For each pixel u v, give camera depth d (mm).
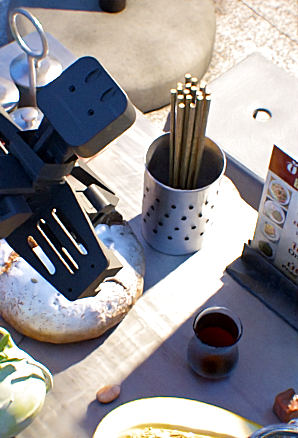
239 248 1212
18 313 1082
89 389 1080
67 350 1110
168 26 2088
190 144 1092
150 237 1195
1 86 1245
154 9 2117
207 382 1093
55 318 1072
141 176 1278
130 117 592
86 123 582
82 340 1119
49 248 642
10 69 1271
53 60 1283
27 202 619
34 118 1190
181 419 975
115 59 2019
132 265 1113
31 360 990
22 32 2066
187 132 1078
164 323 1138
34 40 1431
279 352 1122
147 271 1183
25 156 602
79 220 628
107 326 1100
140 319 1140
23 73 1263
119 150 1305
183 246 1185
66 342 1107
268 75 1731
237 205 1255
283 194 1065
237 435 976
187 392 1084
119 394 1078
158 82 2016
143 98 2032
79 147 583
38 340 1116
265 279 1177
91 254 625
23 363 1010
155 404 979
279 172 1049
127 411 971
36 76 1260
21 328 1095
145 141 1317
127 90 2005
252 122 1658
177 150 1100
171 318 1143
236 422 982
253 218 1243
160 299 1159
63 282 637
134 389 1083
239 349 1121
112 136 596
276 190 1071
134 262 1118
